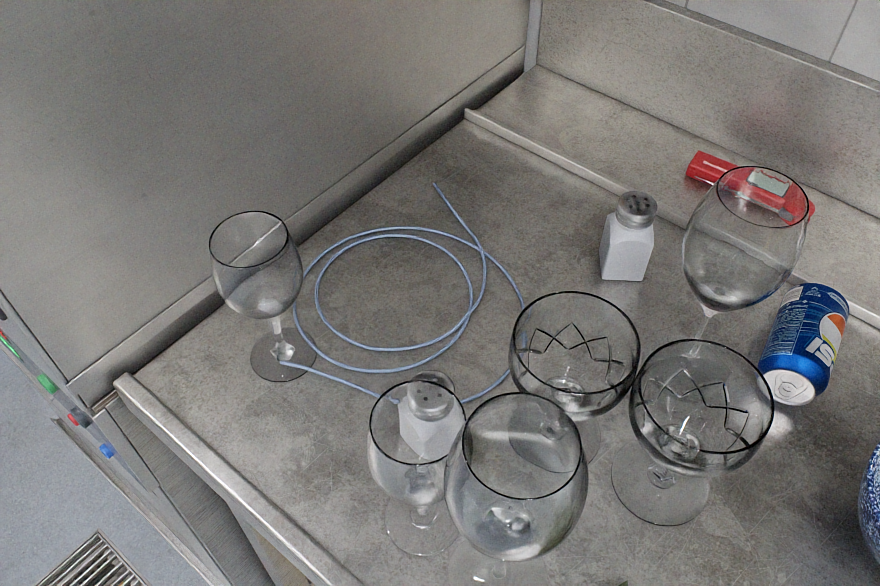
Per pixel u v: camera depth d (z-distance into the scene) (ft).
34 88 1.647
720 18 2.787
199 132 2.101
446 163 2.990
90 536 4.890
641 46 3.009
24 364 3.044
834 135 2.697
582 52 3.225
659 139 3.087
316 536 1.999
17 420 5.461
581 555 1.963
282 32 2.156
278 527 1.975
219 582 4.289
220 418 2.236
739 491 2.077
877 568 1.931
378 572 1.936
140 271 2.191
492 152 3.034
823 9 2.517
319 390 2.299
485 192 2.879
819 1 2.509
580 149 3.045
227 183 2.295
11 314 1.904
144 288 2.240
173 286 2.337
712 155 2.925
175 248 2.259
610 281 2.583
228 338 2.429
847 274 2.601
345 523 2.023
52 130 1.735
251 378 2.328
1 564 4.763
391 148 2.902
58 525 4.938
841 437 2.184
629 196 2.405
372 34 2.479
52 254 1.912
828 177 2.817
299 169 2.538
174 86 1.951
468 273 2.609
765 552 1.963
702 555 1.960
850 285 2.567
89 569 4.750
